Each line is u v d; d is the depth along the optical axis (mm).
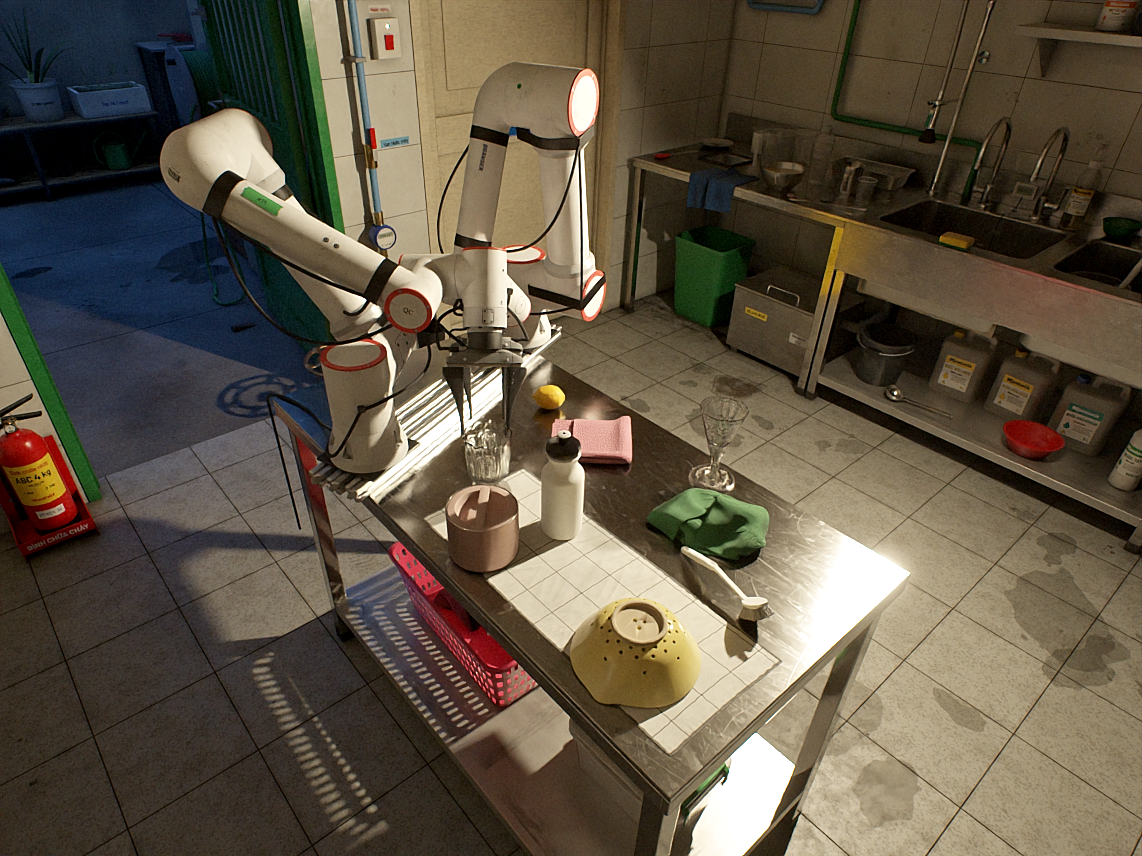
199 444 2834
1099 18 2416
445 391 1604
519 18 2890
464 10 2726
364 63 2478
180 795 1693
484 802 1693
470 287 1260
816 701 1932
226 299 3932
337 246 1148
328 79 2424
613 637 1007
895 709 1917
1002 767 1788
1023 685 1987
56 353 3407
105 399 3088
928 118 2740
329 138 2511
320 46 2361
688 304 3786
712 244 3839
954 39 2607
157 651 2026
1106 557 2407
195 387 3181
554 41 3043
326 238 1145
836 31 3190
